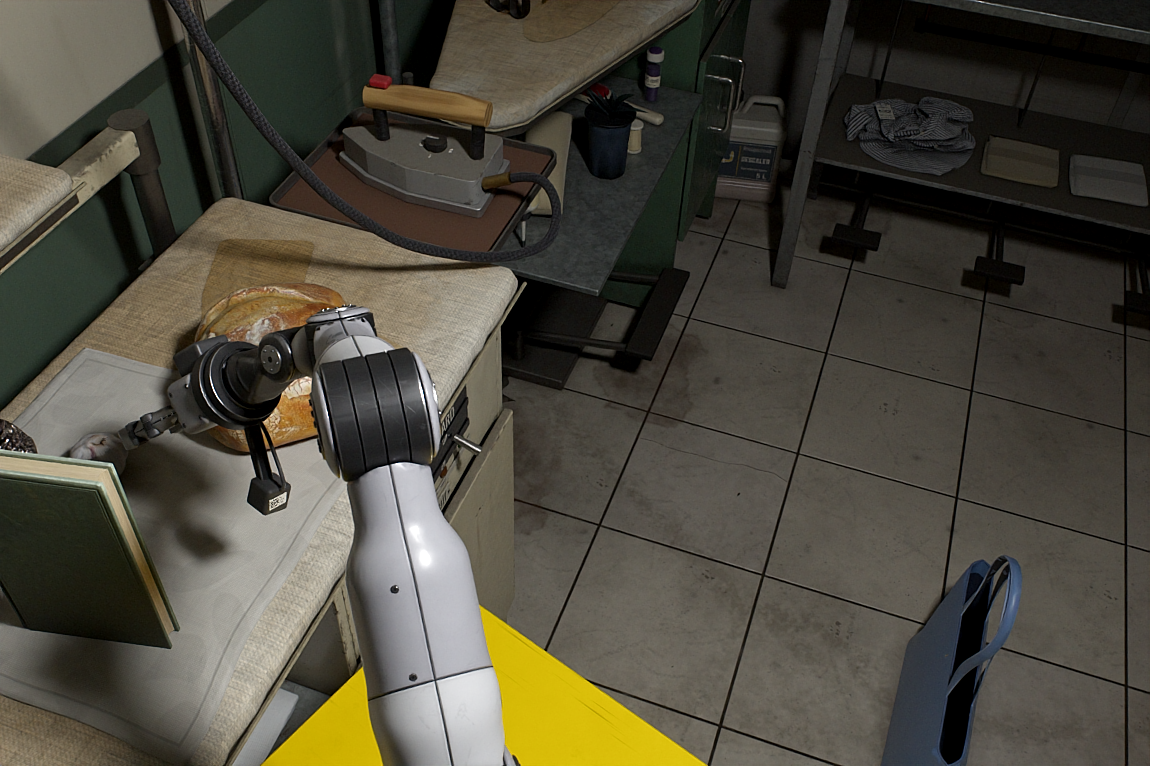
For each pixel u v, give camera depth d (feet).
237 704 2.823
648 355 7.393
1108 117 8.891
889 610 6.662
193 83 4.735
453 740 1.871
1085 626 6.630
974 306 8.717
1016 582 4.908
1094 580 6.873
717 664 6.358
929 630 6.102
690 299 8.656
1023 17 6.686
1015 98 9.046
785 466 7.453
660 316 7.676
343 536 3.210
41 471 2.467
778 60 9.531
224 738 2.765
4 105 3.771
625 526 7.044
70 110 4.077
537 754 2.828
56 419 3.484
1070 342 8.455
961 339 8.433
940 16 8.807
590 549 6.909
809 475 7.404
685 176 7.478
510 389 7.879
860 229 8.479
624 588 6.708
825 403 7.892
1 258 3.307
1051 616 6.672
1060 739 6.100
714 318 8.504
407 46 6.622
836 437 7.660
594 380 7.975
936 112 8.046
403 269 4.081
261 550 3.155
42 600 2.824
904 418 7.814
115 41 4.208
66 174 3.491
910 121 8.117
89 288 4.442
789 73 9.577
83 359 3.679
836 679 6.315
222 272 4.025
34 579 2.755
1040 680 6.358
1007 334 8.495
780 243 8.498
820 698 6.226
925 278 8.946
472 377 4.193
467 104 4.248
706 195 9.120
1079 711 6.226
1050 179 7.774
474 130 4.326
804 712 6.161
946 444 7.650
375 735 1.924
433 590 1.861
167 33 4.485
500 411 4.687
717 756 5.957
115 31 4.193
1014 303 8.761
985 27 8.745
